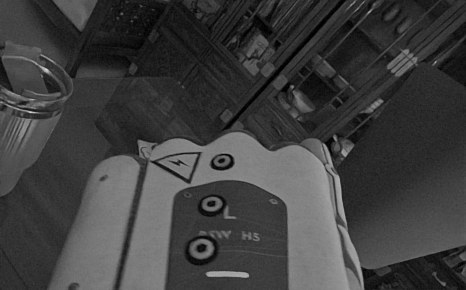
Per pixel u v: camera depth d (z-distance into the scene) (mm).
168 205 75
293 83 2123
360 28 1578
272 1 1762
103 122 726
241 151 95
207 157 95
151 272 59
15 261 418
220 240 66
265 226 71
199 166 91
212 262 61
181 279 58
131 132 769
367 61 1892
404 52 1476
